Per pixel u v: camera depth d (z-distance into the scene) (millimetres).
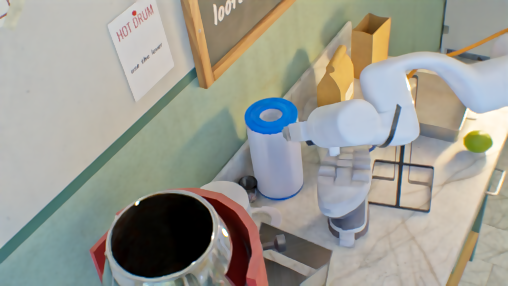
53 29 838
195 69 1173
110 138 1012
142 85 1041
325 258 1112
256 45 1362
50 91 866
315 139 971
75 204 983
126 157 1064
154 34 1029
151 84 1062
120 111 1014
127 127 1043
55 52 853
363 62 1689
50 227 947
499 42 978
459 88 920
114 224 725
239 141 1425
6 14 761
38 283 960
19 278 920
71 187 961
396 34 2308
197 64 1156
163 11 1037
